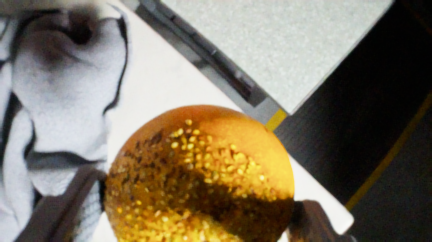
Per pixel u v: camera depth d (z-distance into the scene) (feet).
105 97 0.708
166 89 0.792
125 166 0.273
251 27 1.030
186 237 0.261
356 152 3.997
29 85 0.520
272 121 3.987
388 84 3.899
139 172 0.264
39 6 0.776
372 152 3.991
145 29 0.781
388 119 3.949
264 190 0.283
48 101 0.547
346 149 3.997
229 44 1.037
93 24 0.781
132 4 3.112
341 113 3.952
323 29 1.024
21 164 0.649
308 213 0.322
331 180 4.034
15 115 0.613
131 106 0.798
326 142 3.986
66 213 0.213
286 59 1.037
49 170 0.600
